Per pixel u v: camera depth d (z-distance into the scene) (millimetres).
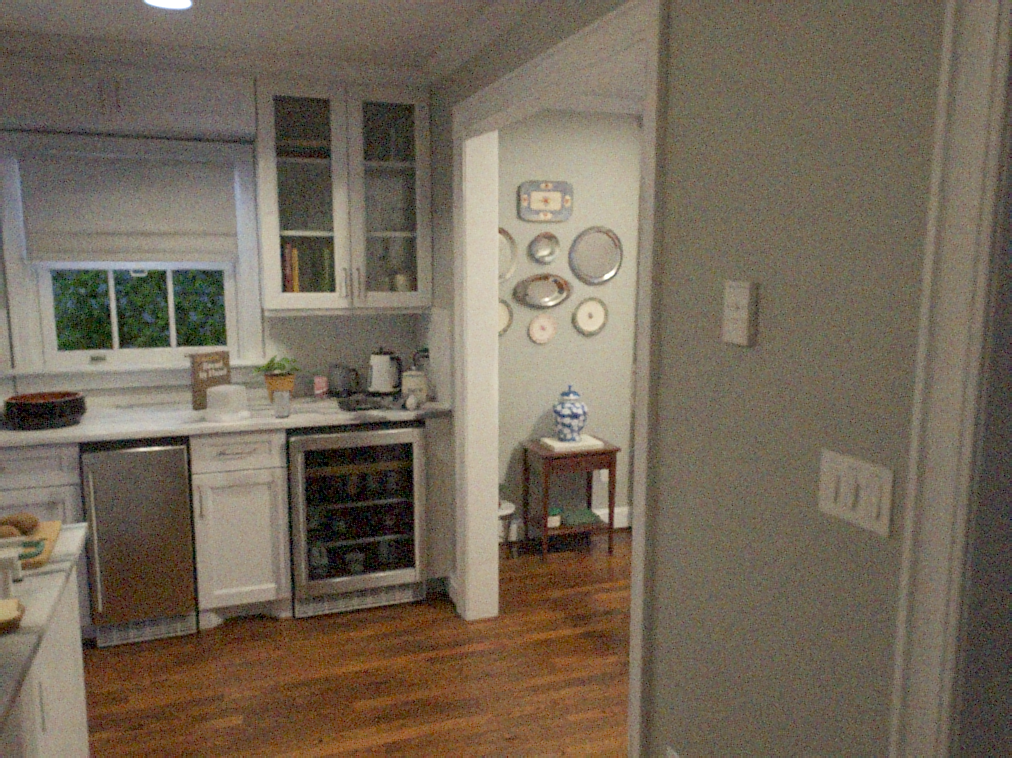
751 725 1716
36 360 3729
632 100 4491
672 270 1916
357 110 3741
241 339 4025
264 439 3522
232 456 3495
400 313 4266
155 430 3341
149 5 2875
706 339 1798
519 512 4669
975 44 1131
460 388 3570
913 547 1261
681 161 1858
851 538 1416
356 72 3714
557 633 3560
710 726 1863
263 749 2733
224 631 3580
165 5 2877
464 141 3378
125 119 3433
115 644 3467
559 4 2439
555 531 4372
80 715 2144
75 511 3312
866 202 1346
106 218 3694
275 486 3566
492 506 3646
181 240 3809
